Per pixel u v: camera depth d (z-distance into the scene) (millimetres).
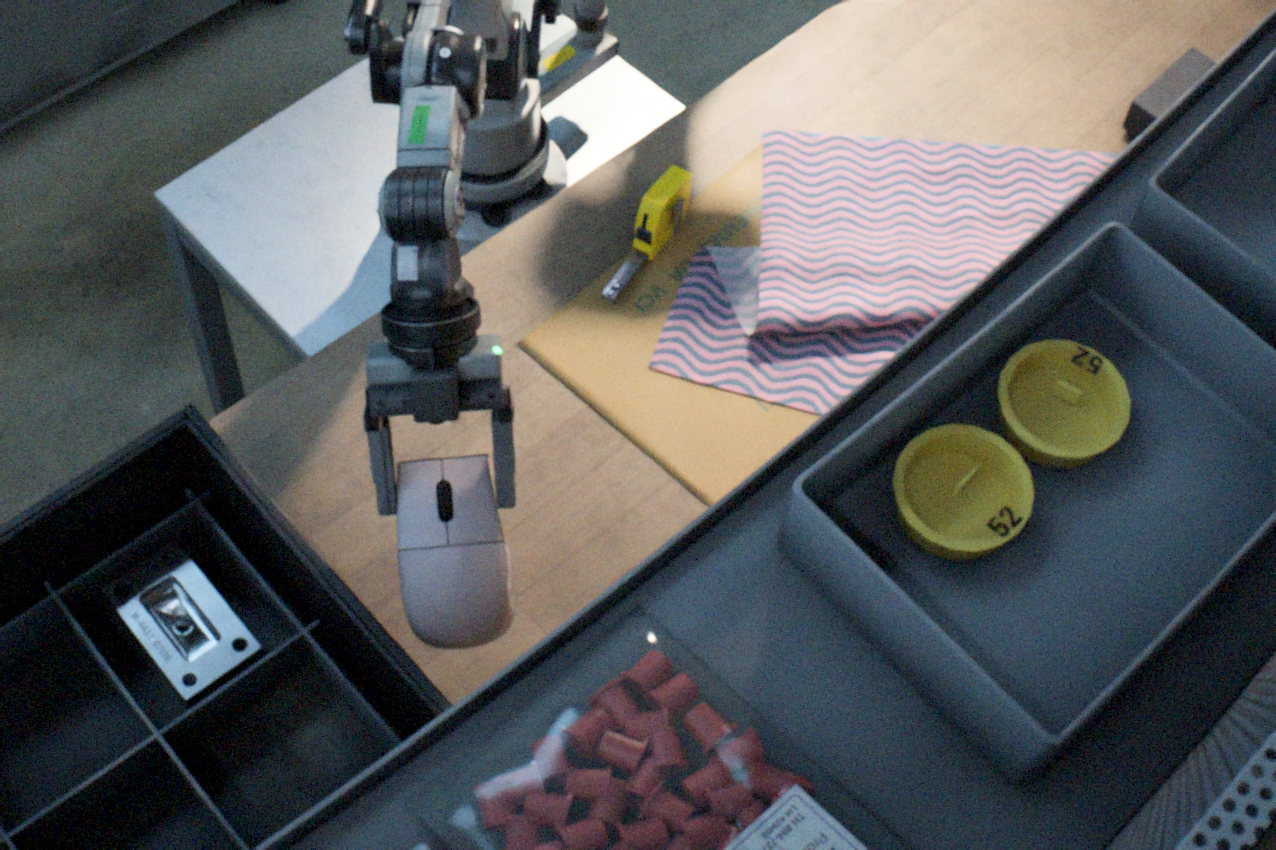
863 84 1381
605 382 1177
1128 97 1363
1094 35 1417
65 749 972
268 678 989
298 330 1379
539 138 1392
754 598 603
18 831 886
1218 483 624
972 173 1307
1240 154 749
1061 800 536
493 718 570
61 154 2482
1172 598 588
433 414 901
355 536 1091
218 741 979
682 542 614
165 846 928
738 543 620
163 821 939
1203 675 567
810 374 1175
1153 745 548
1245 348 626
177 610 1020
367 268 1425
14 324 2256
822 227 1271
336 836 538
